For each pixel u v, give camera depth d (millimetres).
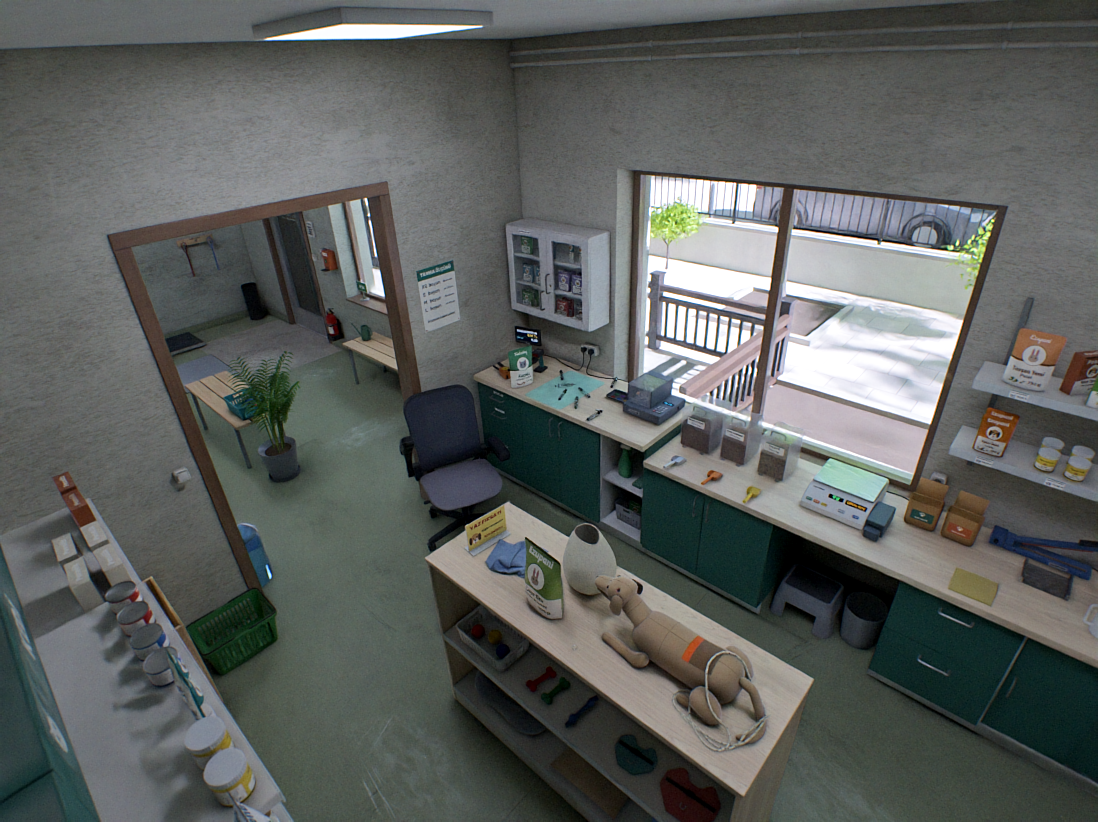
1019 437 2668
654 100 3243
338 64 2996
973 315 2753
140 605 1513
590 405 3914
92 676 1391
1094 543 2495
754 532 3189
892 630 2837
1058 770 2583
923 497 2827
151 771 1189
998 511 2853
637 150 3437
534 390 4124
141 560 3047
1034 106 2193
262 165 2887
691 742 1837
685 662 1941
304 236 6710
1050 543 2610
